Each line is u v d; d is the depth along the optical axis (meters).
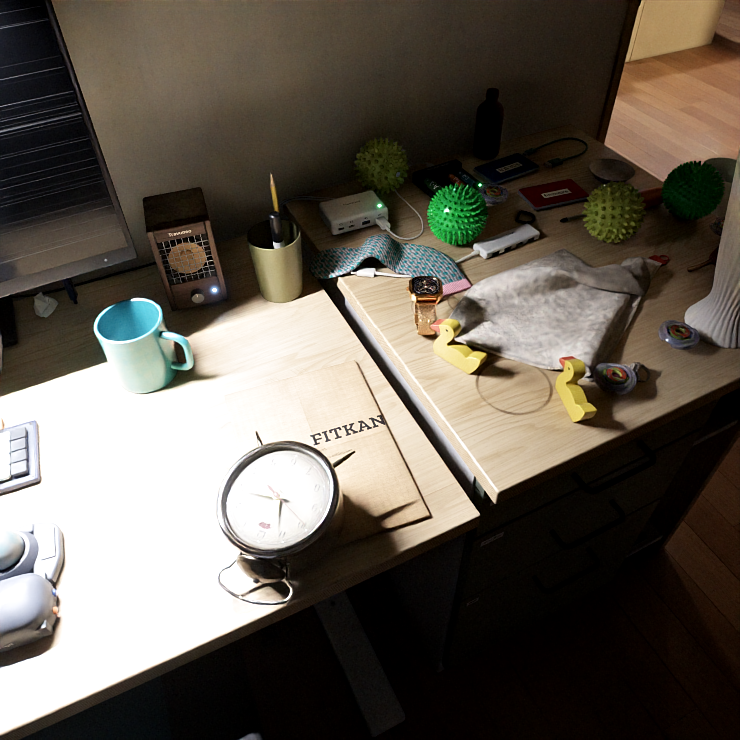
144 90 0.829
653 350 0.772
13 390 0.776
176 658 0.551
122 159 0.876
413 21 0.932
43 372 0.797
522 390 0.731
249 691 0.609
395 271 0.883
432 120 1.064
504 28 1.007
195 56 0.829
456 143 1.119
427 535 0.627
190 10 0.790
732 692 1.168
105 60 0.784
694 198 0.913
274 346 0.820
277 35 0.858
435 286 0.776
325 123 0.979
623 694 1.173
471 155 1.121
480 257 0.911
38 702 0.524
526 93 1.114
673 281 0.864
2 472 0.670
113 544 0.627
